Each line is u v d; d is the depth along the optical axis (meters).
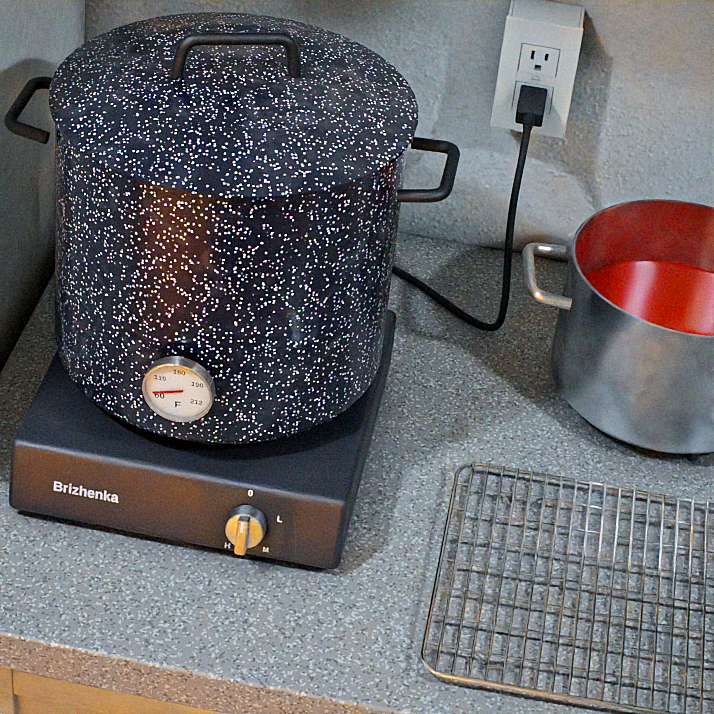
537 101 1.640
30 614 1.369
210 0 1.719
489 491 1.532
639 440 1.555
